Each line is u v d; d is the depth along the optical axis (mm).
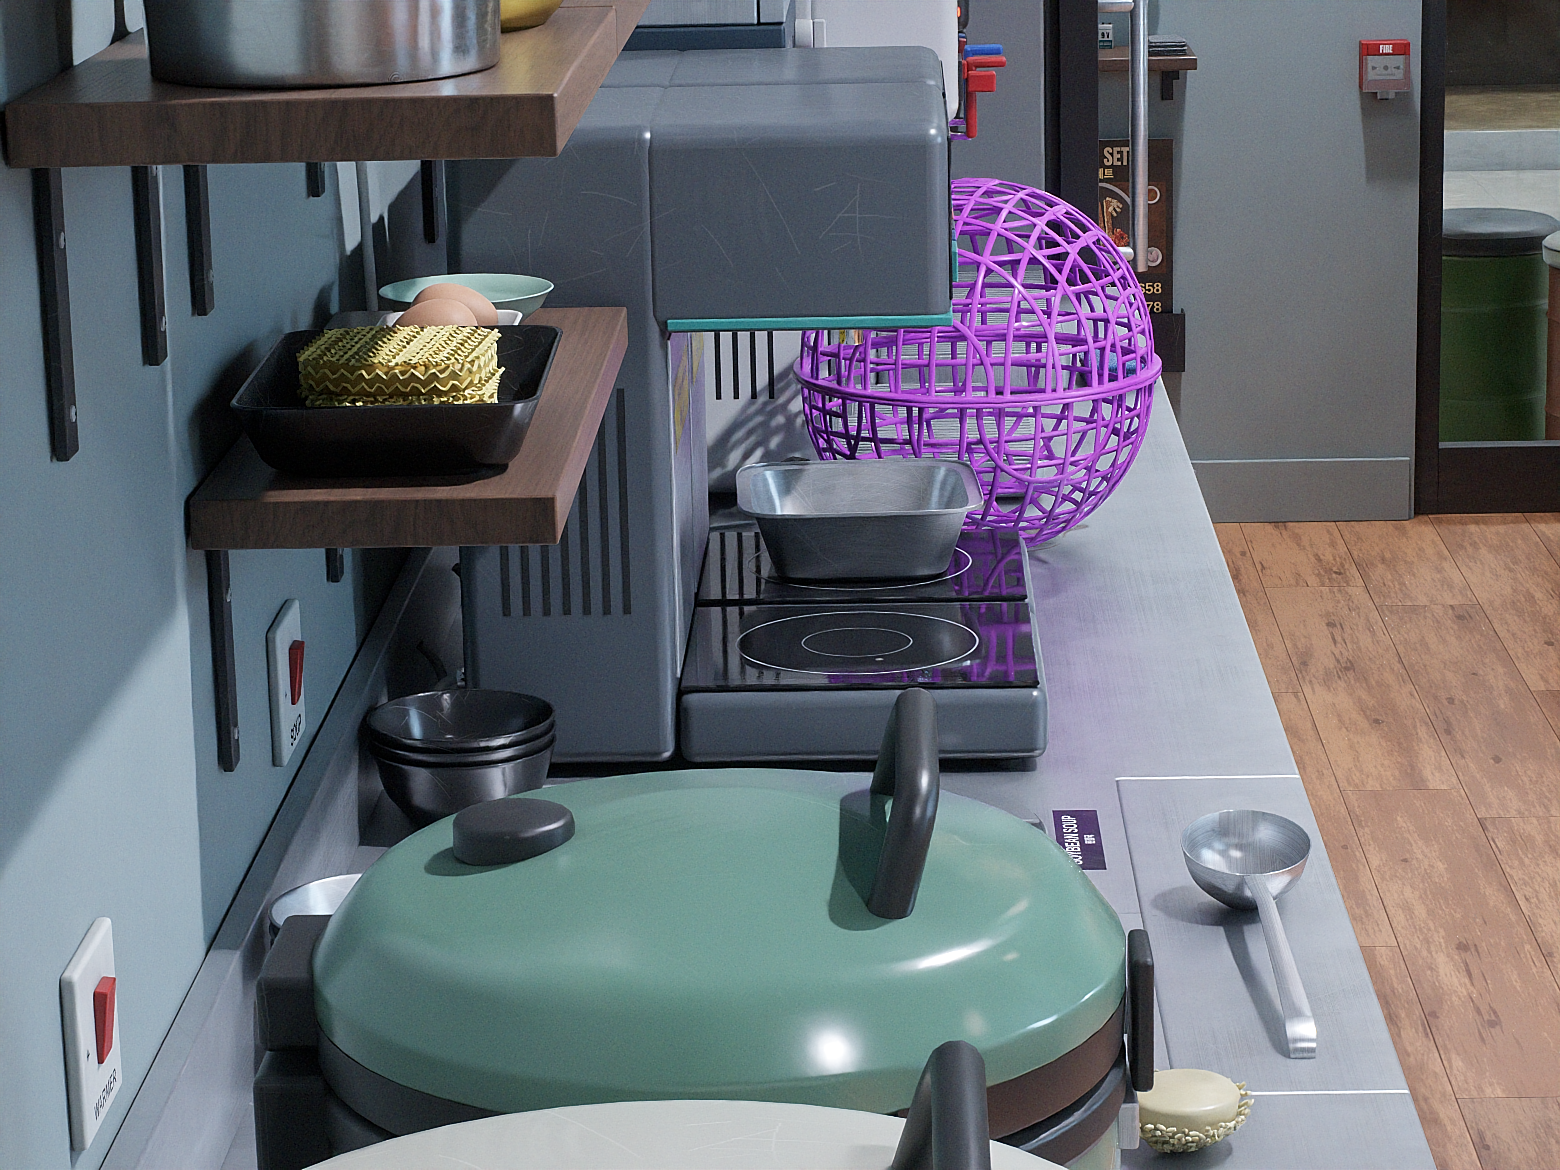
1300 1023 2221
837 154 2657
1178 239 7296
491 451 2141
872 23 3485
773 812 1557
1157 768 2766
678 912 1457
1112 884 2509
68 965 1800
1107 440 3447
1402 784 5767
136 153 1690
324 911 2284
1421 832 5542
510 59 1808
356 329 2288
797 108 2731
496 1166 1223
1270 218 7281
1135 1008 1529
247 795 2308
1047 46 4652
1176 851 2582
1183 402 7370
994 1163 1232
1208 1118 2058
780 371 3564
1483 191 11422
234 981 2137
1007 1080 1436
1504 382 7930
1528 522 7364
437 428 2131
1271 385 7358
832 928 1447
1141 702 2931
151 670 2019
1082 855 2567
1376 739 5996
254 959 2203
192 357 2149
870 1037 1408
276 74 1710
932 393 3226
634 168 2663
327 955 1513
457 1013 1431
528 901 1478
